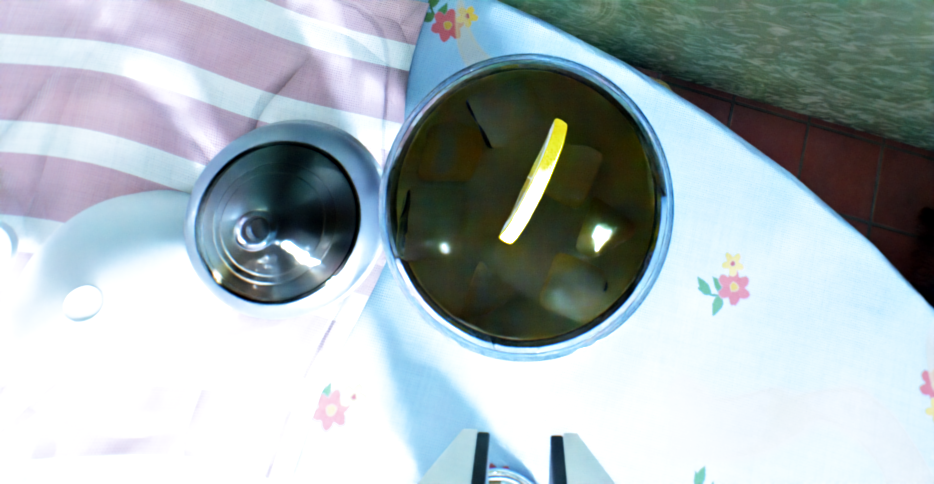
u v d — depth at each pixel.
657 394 0.341
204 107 0.338
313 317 0.328
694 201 0.358
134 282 0.271
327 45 0.348
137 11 0.341
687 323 0.348
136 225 0.282
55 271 0.269
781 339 0.351
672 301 0.348
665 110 0.364
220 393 0.318
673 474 0.336
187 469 0.313
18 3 0.336
